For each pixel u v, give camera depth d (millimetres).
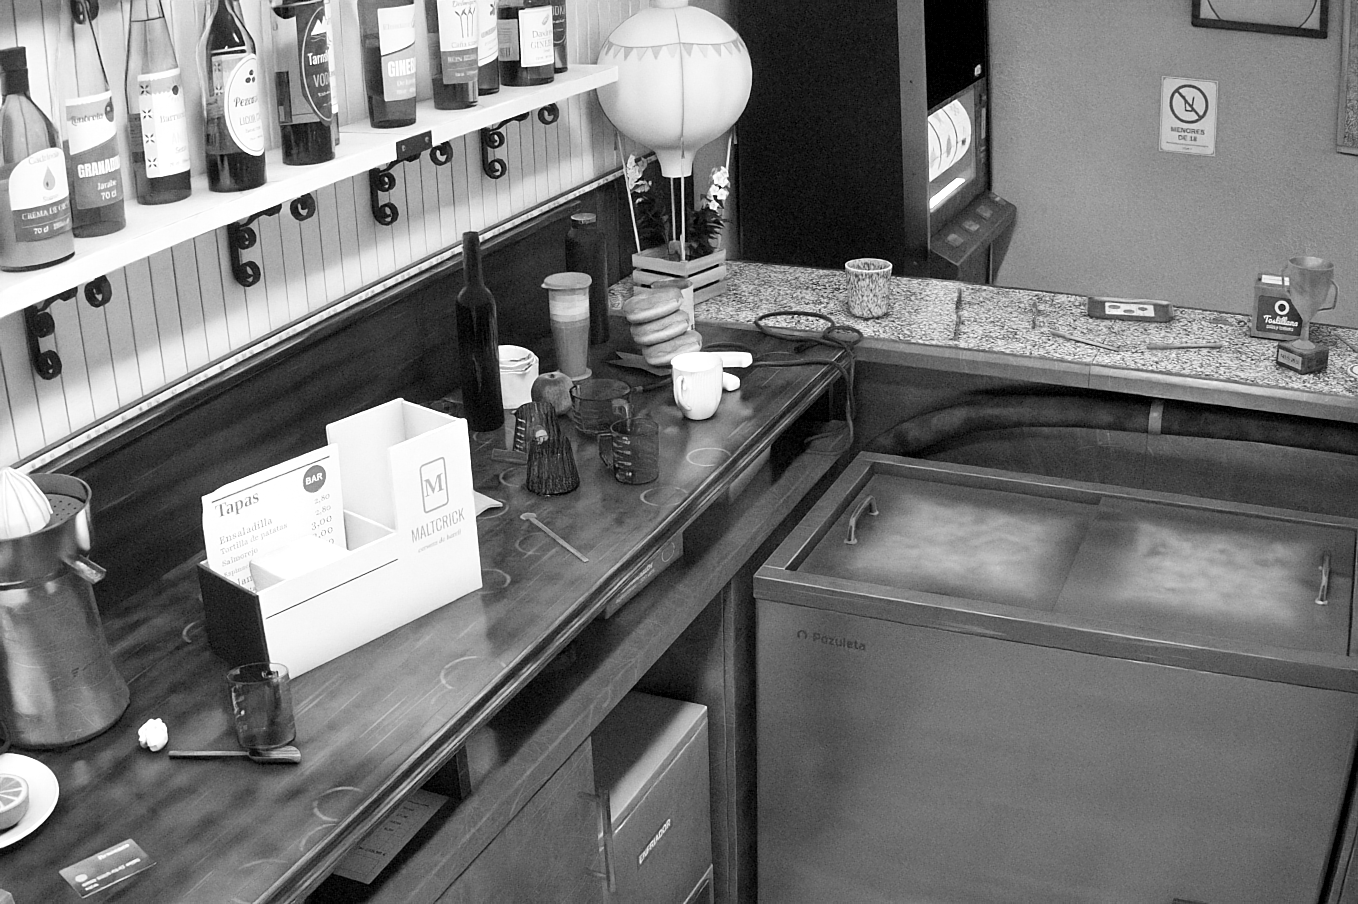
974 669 2302
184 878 1371
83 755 1565
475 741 1880
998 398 2774
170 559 1980
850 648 2378
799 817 2540
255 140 1832
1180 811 2243
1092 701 2239
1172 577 2352
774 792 2542
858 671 2387
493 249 2632
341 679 1722
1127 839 2298
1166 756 2220
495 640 1803
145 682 1713
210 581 1720
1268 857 2207
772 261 3652
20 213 1512
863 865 2523
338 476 1845
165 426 1941
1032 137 4004
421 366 2496
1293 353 2560
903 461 2802
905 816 2452
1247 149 3773
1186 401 2666
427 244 2500
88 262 1588
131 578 1911
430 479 1822
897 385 2889
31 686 1544
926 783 2412
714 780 2545
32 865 1377
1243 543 2451
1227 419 2584
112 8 1756
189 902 1337
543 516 2122
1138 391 2595
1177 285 3983
